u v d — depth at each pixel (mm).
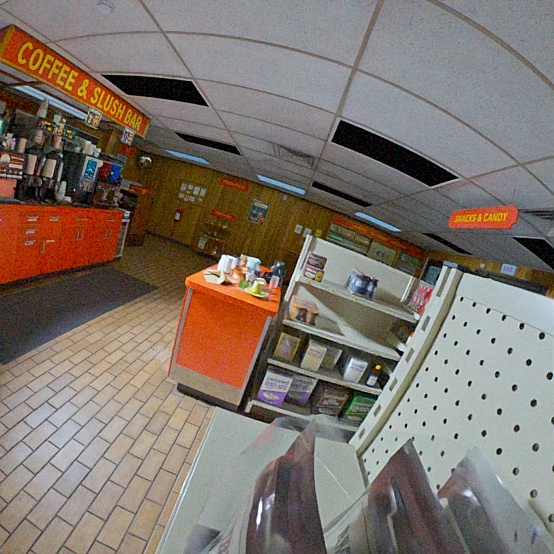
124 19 891
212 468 237
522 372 147
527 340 153
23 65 990
